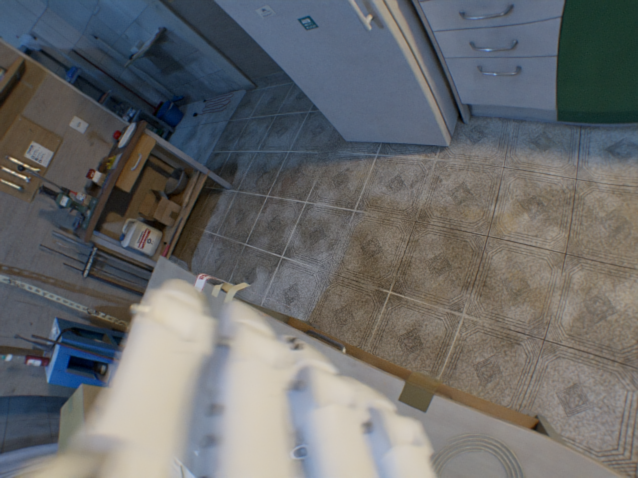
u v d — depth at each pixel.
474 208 1.301
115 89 2.831
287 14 1.004
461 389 1.076
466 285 1.213
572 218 1.039
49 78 1.531
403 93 1.212
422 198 1.461
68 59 2.398
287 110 2.326
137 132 1.695
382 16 0.873
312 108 2.166
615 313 0.851
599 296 0.897
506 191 1.240
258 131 2.432
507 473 0.326
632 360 0.787
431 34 1.034
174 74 3.006
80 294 1.980
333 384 0.076
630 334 0.810
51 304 1.815
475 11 0.848
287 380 0.068
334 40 1.066
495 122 1.368
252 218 2.075
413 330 1.270
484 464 0.348
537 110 1.186
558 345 0.930
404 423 0.077
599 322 0.871
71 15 2.414
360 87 1.288
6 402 2.377
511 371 0.997
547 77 0.943
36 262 1.700
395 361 1.262
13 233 1.565
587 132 1.088
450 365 1.135
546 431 0.589
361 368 0.506
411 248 1.406
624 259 0.884
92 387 1.477
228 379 0.061
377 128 1.543
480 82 1.151
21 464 1.724
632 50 0.755
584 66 0.836
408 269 1.379
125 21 2.258
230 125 2.737
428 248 1.361
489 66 1.046
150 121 3.562
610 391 0.790
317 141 2.004
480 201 1.295
